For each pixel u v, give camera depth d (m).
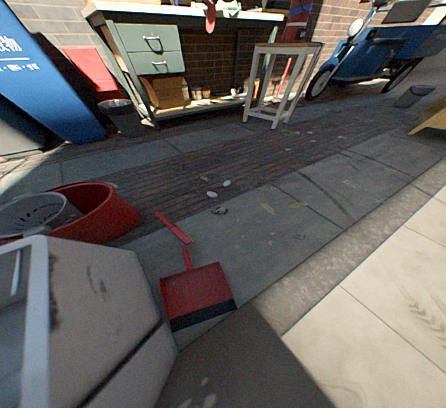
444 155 1.091
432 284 0.514
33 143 1.043
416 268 0.550
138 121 1.225
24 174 0.951
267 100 2.122
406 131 1.381
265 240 0.629
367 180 0.898
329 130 1.403
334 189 0.844
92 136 1.204
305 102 2.045
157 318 0.424
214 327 0.436
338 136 1.314
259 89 1.562
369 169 0.974
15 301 0.443
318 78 1.778
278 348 0.224
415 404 0.345
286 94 1.102
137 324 0.340
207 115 1.697
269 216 0.716
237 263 0.565
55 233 0.409
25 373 0.169
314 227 0.673
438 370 0.380
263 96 1.415
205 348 0.347
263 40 1.584
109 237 0.590
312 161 1.042
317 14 1.629
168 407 0.234
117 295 0.346
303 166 1.007
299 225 0.680
